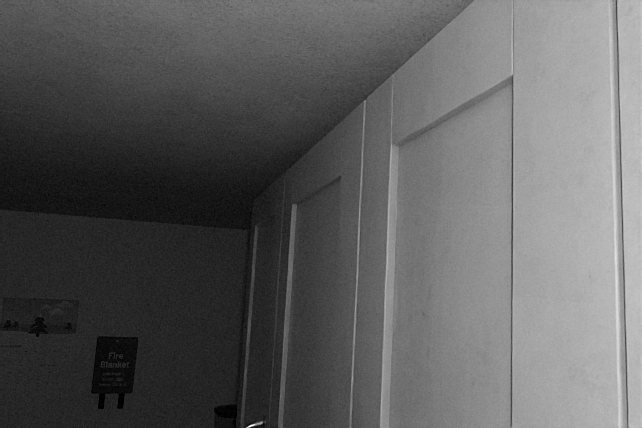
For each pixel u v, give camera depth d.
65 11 0.478
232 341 2.442
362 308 0.493
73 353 2.247
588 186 0.234
